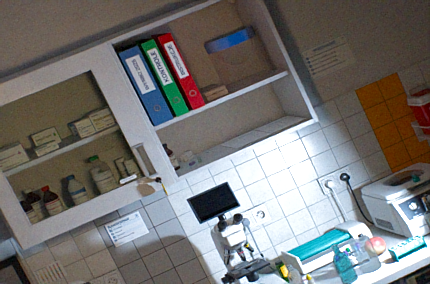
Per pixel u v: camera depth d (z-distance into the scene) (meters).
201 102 4.026
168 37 3.970
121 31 4.170
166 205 4.337
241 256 4.103
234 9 4.331
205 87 4.258
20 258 4.195
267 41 4.181
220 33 4.324
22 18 4.123
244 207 4.429
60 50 4.173
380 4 4.522
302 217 4.503
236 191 4.413
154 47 3.959
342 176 4.504
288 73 4.132
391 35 4.549
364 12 4.506
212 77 4.331
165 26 4.260
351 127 4.527
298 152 4.472
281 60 4.146
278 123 4.295
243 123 4.385
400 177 4.450
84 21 4.188
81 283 3.288
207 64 4.321
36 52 4.149
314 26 4.450
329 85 4.492
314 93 4.477
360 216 4.575
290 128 4.131
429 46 4.601
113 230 4.285
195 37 4.297
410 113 4.598
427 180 4.228
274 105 4.414
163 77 3.977
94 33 4.203
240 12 4.298
